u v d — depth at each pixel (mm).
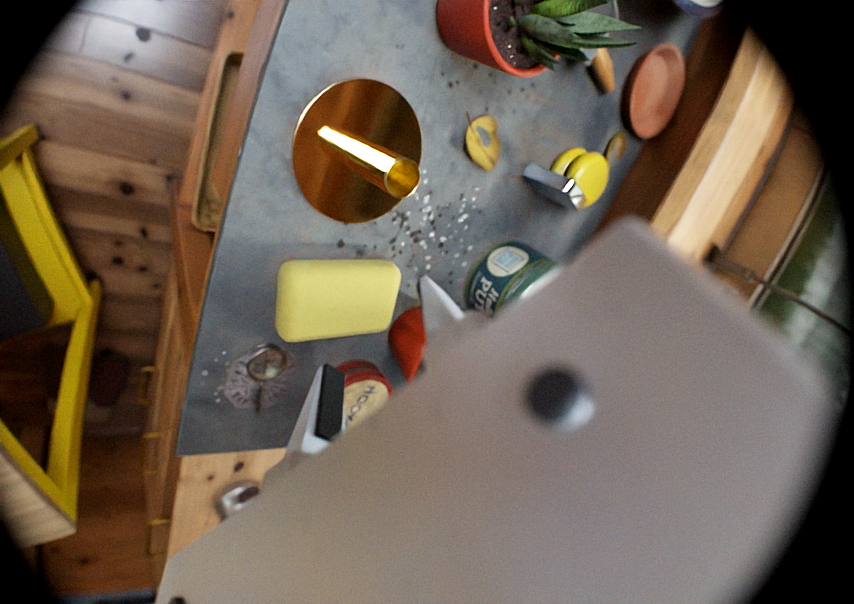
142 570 877
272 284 300
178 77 795
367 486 51
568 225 441
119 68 729
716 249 413
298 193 273
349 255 320
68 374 642
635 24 333
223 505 495
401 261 350
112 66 720
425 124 292
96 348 1010
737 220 423
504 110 318
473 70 286
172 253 899
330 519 53
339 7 222
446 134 305
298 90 237
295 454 91
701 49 379
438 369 54
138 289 993
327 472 59
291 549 55
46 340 928
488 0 197
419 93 276
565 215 429
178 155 880
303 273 279
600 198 444
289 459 90
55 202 793
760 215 398
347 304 308
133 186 864
